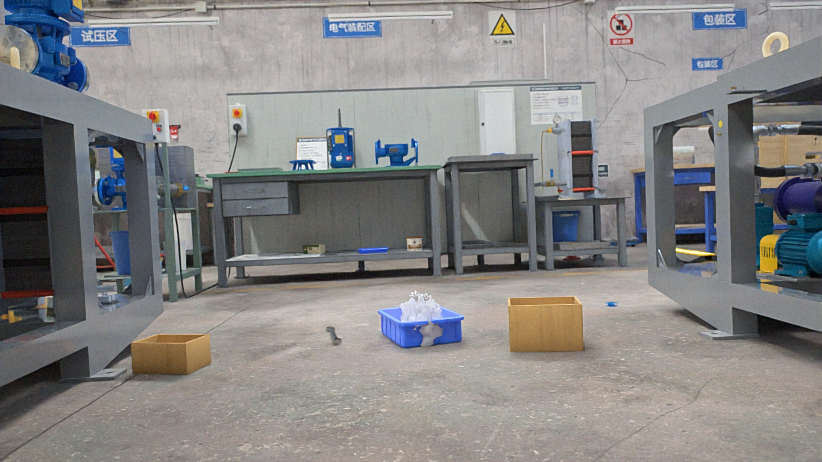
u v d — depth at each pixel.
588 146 4.724
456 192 4.420
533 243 4.467
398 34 6.649
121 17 6.475
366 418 1.485
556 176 5.086
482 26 6.698
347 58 6.627
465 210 5.052
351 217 5.000
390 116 4.989
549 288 3.563
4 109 1.624
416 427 1.409
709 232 5.159
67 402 1.723
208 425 1.484
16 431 1.500
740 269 2.127
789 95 2.114
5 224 2.076
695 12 6.826
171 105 6.538
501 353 2.070
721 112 2.141
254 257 4.532
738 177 2.115
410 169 4.321
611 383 1.681
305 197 4.973
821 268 2.022
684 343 2.099
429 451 1.268
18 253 2.079
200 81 6.546
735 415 1.398
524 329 2.072
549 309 2.058
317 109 4.953
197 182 6.309
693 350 1.999
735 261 2.125
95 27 6.057
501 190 5.064
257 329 2.689
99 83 6.487
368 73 6.646
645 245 6.426
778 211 2.474
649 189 2.744
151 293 2.511
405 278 4.378
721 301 2.196
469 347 2.177
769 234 2.421
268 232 4.966
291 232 4.977
